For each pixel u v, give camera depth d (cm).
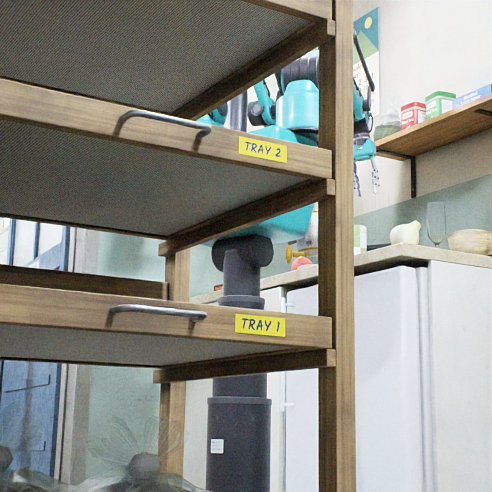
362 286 253.8
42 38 132.5
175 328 104.2
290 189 124.5
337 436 112.6
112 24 127.3
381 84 354.0
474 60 311.6
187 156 112.2
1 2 122.1
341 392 114.0
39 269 147.1
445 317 242.2
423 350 239.4
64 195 131.7
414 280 241.8
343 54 123.5
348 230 118.9
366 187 354.0
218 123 259.6
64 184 126.0
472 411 241.2
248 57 136.9
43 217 145.2
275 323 111.0
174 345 118.6
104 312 100.2
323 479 113.9
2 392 413.3
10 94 99.1
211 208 137.2
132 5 121.7
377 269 258.3
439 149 320.8
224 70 141.9
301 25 126.2
